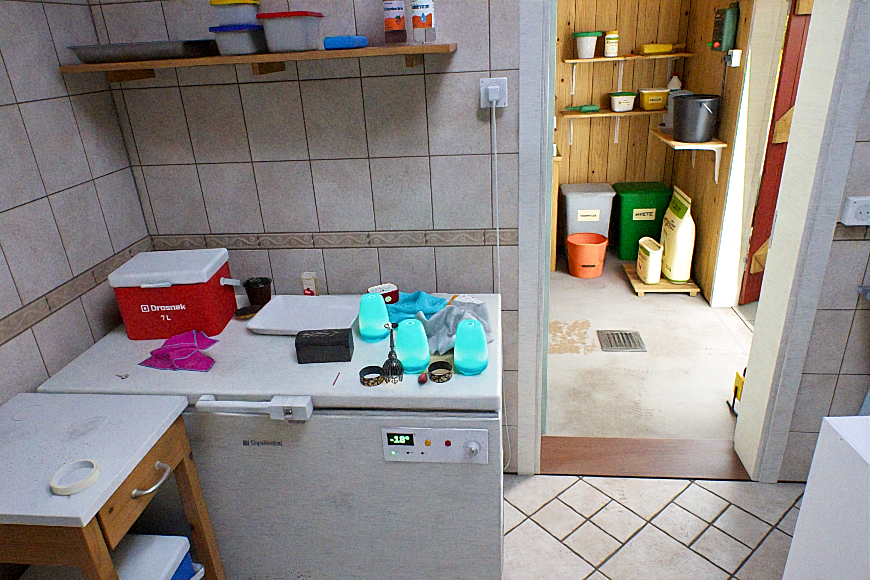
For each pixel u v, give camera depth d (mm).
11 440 1381
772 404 2175
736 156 3362
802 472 2280
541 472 2421
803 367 2102
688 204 3763
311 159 1989
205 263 1789
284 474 1628
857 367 2080
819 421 2183
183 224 2136
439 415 1497
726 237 3555
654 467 2413
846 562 1312
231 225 2117
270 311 1946
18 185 1587
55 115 1720
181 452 1517
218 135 1988
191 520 1629
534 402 2269
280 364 1643
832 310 2006
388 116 1902
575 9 4211
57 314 1722
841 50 1691
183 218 2126
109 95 1957
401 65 1835
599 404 2845
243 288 2216
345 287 2169
